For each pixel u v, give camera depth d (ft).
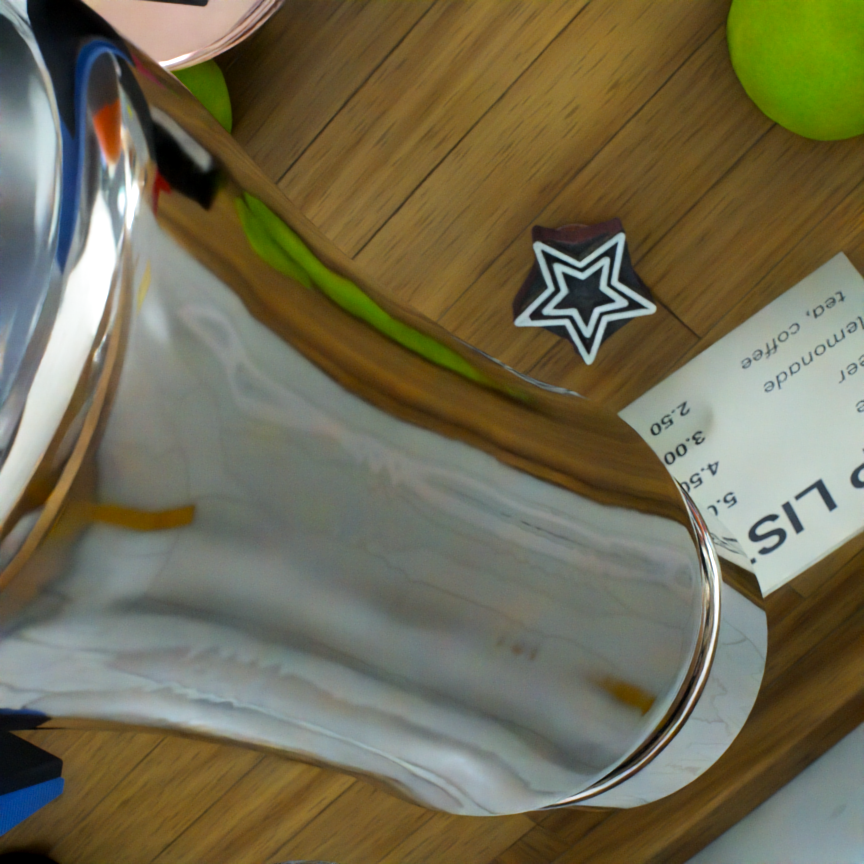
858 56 1.397
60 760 0.415
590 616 0.578
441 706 0.529
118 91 0.330
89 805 2.134
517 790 0.635
